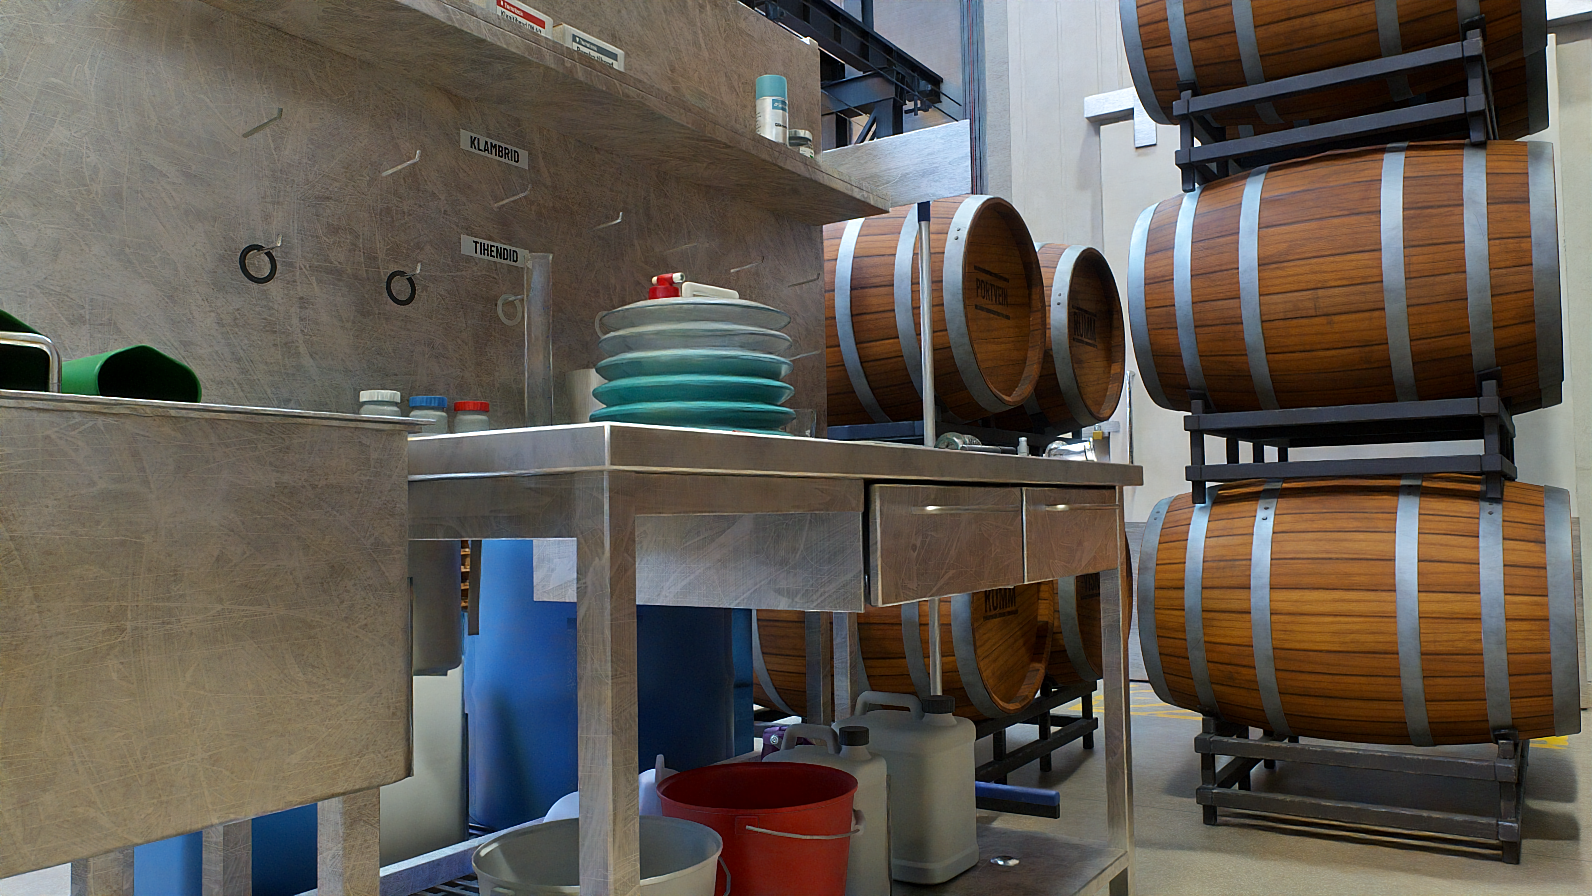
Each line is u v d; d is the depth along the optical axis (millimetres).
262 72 1509
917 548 1477
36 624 736
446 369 1741
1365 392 2799
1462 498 2676
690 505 1115
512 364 1852
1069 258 3605
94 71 1333
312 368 1552
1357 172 2752
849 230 3067
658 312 1497
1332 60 2851
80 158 1316
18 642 727
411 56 1624
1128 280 3028
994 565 1676
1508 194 2565
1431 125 3209
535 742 2339
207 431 835
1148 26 3023
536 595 1699
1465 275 2573
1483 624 2532
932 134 2520
